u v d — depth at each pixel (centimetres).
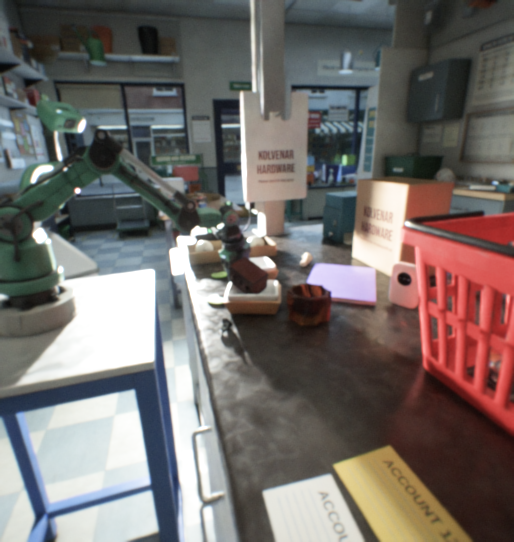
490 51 242.6
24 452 93.9
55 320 61.9
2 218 56.3
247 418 43.2
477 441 38.7
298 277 90.9
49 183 59.0
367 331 62.8
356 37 581.3
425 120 283.1
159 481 58.9
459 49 267.6
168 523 62.4
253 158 125.2
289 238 132.3
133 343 56.5
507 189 207.7
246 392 47.9
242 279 71.3
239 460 37.3
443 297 44.5
